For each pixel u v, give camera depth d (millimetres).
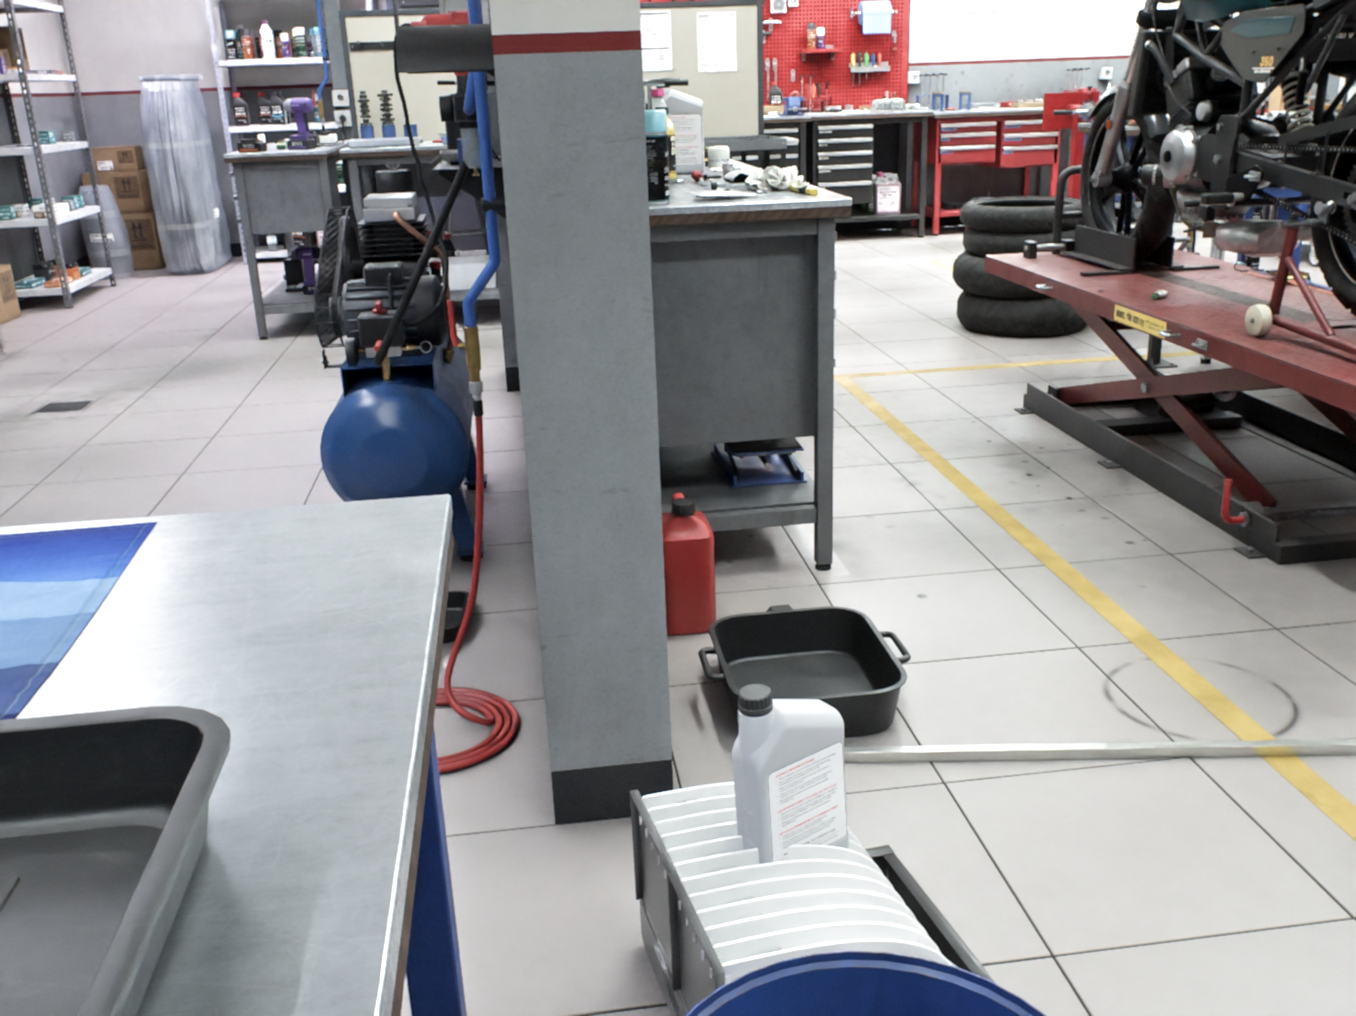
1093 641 2615
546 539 1873
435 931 959
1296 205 5693
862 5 8886
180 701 602
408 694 601
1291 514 3098
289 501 3701
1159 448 3907
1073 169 4465
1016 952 1704
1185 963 1671
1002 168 9589
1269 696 2364
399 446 2890
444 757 2227
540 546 1875
